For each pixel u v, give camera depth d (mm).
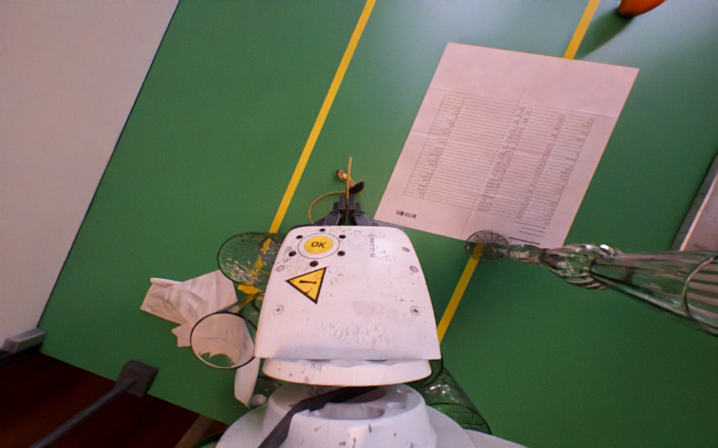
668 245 226
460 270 246
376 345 61
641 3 217
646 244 228
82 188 282
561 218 237
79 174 273
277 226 269
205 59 285
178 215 283
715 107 225
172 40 291
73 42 222
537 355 236
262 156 274
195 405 274
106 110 270
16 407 513
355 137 262
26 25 193
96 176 290
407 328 67
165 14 284
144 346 284
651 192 229
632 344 227
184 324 265
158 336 282
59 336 297
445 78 253
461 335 244
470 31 252
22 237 249
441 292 248
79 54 230
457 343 245
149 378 270
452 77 252
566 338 234
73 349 294
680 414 221
